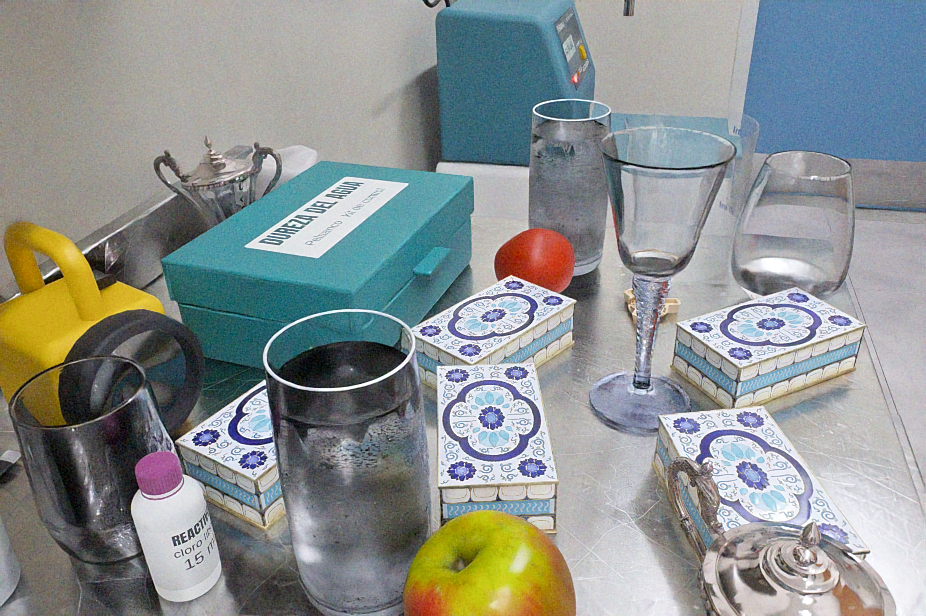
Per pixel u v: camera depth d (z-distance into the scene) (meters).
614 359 0.554
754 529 0.287
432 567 0.327
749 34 2.707
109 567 0.398
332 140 1.061
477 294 0.568
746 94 2.915
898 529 0.407
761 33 2.801
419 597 0.313
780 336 0.507
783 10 2.748
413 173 0.672
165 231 0.689
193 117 0.750
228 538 0.414
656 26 2.778
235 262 0.527
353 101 1.116
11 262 0.475
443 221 0.613
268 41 0.870
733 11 2.691
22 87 0.551
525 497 0.399
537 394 0.459
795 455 0.406
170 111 0.714
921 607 0.364
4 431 0.499
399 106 1.303
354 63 1.105
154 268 0.679
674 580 0.382
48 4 0.565
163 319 0.454
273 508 0.420
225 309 0.534
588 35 2.852
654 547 0.400
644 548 0.400
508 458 0.410
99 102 0.625
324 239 0.555
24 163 0.559
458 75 1.280
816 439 0.472
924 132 2.822
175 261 0.531
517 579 0.304
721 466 0.400
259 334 0.533
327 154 1.050
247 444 0.425
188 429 0.496
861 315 2.312
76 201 0.612
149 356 0.472
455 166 1.361
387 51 1.224
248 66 0.835
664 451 0.434
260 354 0.542
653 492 0.436
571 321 0.563
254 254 0.537
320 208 0.606
